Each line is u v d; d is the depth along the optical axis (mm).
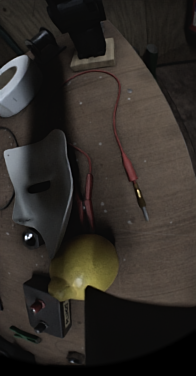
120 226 145
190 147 840
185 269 94
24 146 227
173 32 728
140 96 185
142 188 150
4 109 259
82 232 160
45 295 114
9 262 182
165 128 158
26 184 197
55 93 252
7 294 160
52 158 186
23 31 754
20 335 108
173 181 137
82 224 151
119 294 112
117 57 226
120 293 112
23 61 256
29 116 261
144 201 138
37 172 210
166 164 146
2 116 291
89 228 158
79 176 185
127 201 152
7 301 154
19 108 269
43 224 161
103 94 211
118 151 175
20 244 186
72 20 142
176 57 976
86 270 81
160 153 153
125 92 197
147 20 681
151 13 616
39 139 232
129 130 177
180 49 876
